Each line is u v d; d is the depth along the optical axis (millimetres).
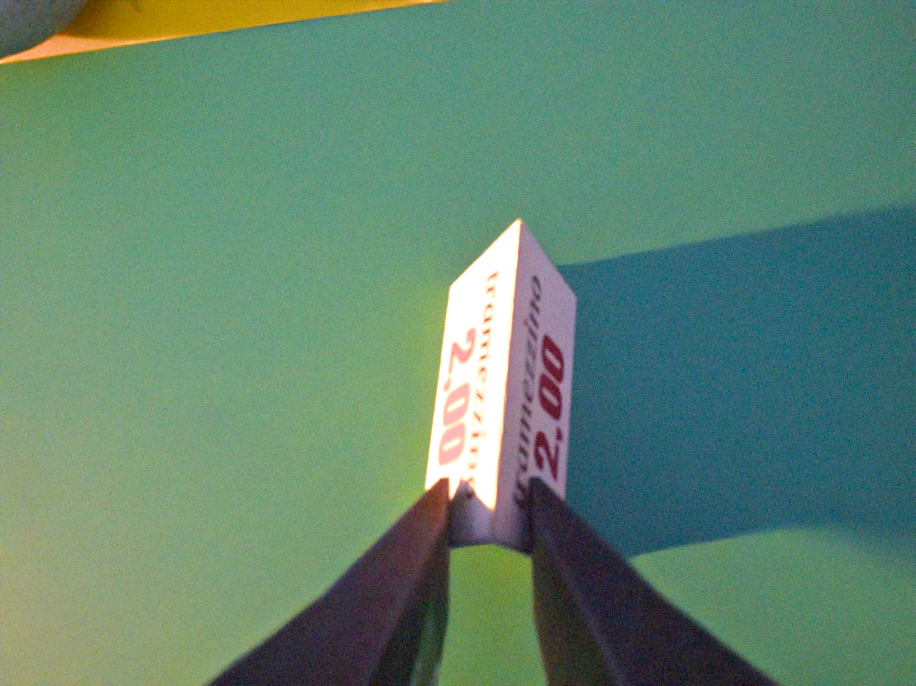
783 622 127
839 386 141
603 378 145
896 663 124
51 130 174
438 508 111
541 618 108
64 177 169
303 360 149
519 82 171
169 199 165
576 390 144
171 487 141
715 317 148
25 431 147
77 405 148
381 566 95
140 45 182
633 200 158
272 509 139
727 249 153
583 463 139
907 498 133
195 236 161
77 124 174
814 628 126
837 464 136
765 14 175
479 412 122
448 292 153
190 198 165
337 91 173
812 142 161
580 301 151
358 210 161
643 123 165
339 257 157
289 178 165
